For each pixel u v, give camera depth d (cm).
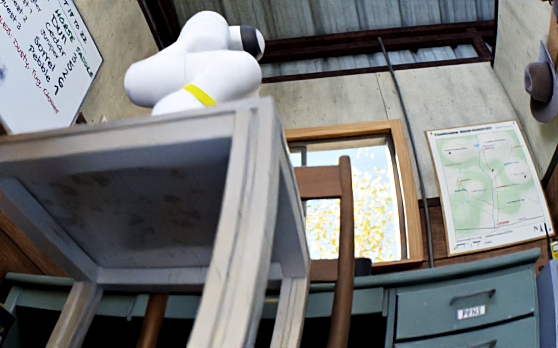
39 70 153.6
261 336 97.0
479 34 200.3
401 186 160.7
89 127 58.3
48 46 159.9
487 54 186.3
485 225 121.9
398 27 240.4
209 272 34.2
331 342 56.5
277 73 270.5
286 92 240.8
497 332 50.8
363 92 214.7
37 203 72.0
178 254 72.5
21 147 61.7
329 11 259.6
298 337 53.2
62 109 163.0
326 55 256.7
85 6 190.6
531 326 45.2
